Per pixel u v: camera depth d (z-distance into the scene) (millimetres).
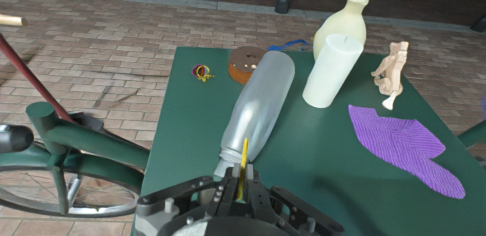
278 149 420
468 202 382
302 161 407
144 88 1441
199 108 472
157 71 1564
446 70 1919
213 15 2212
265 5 2483
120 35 1823
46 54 1578
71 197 713
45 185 981
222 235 72
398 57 522
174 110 462
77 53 1617
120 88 1419
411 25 2482
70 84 1402
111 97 1361
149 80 1493
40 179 996
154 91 1429
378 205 364
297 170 394
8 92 1315
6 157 514
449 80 1822
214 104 484
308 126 465
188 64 570
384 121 489
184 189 146
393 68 534
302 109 497
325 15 2457
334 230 123
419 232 341
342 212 352
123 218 920
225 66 578
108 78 1472
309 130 458
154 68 1581
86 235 869
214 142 418
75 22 1894
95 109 1289
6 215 889
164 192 139
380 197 374
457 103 1631
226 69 570
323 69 434
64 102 1303
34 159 522
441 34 2399
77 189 737
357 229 336
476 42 2346
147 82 1479
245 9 2368
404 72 1841
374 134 452
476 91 1751
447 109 1576
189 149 403
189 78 534
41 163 524
